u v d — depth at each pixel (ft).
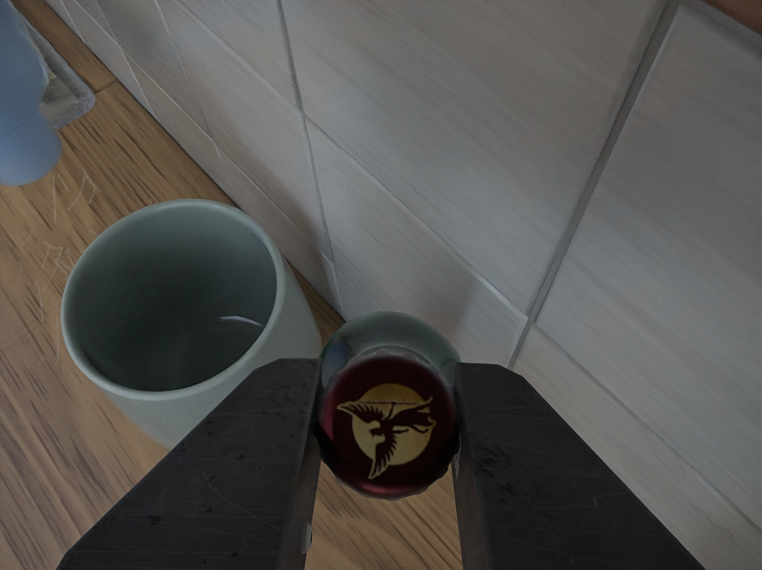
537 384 0.945
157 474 0.364
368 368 0.407
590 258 0.630
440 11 0.573
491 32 0.537
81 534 1.496
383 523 1.485
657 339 0.627
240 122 1.321
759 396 0.558
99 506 1.525
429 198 0.836
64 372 1.687
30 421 1.628
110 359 1.376
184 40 1.267
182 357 1.649
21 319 1.765
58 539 1.493
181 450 0.383
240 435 0.396
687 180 0.468
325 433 0.404
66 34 2.295
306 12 0.778
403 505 1.502
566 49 0.483
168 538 0.322
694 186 0.467
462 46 0.580
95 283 1.279
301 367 0.467
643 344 0.652
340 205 1.147
